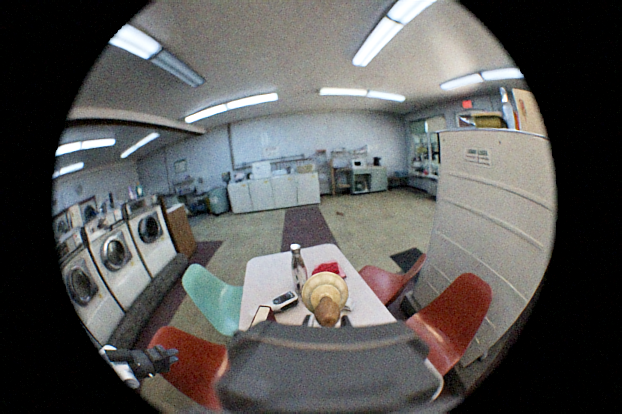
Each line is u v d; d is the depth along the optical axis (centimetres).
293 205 457.5
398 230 250.7
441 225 73.8
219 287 95.5
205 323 106.3
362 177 538.6
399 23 62.3
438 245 76.2
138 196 142.3
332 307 11.9
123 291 67.4
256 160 498.2
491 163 32.6
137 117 149.8
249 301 63.9
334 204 443.6
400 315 100.8
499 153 26.3
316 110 465.9
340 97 359.0
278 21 86.7
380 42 108.4
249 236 301.2
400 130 499.5
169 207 221.3
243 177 485.4
